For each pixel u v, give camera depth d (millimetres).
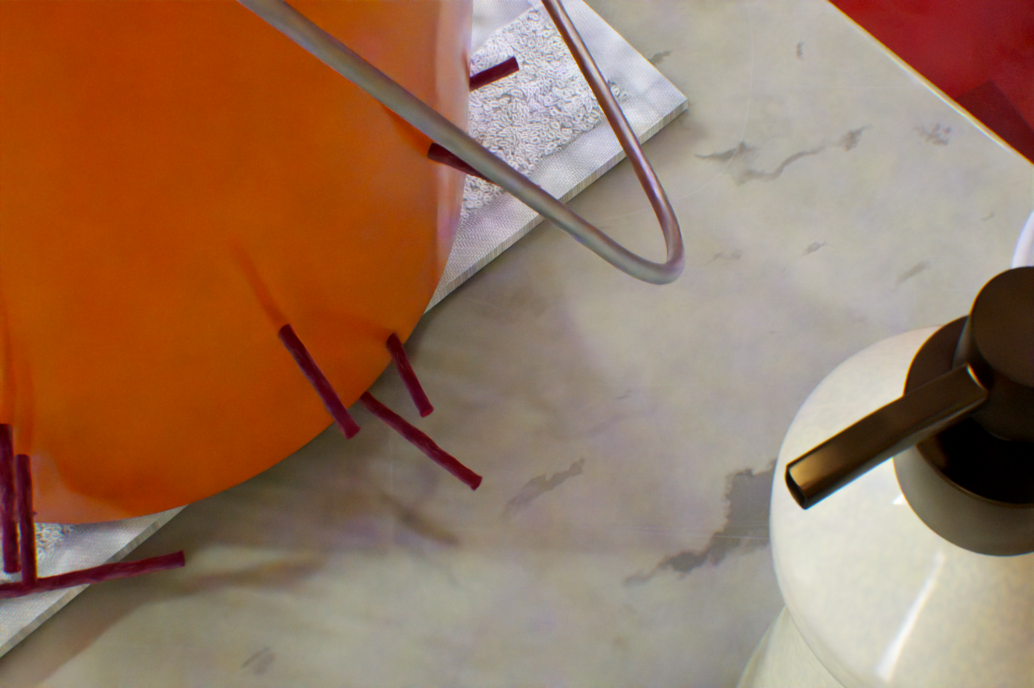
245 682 422
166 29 288
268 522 441
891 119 485
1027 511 261
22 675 427
